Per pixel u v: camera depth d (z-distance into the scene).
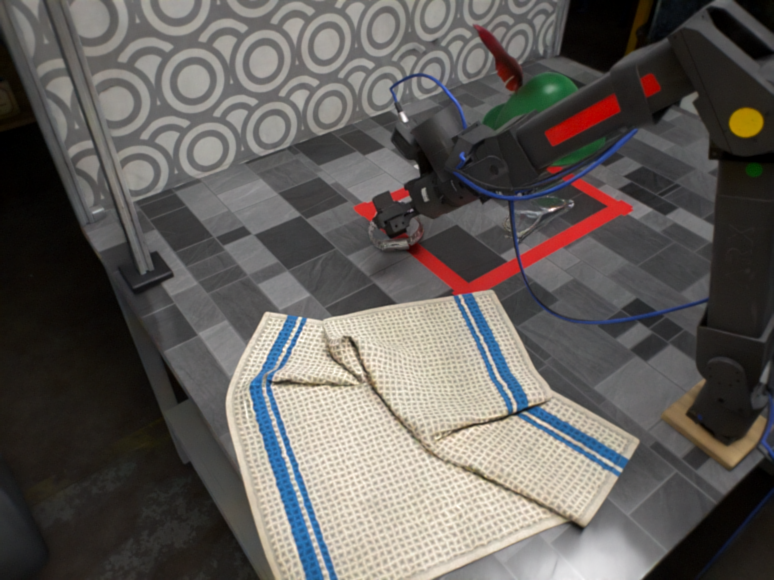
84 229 0.979
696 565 1.298
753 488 1.426
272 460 0.679
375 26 1.134
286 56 1.057
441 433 0.684
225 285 0.887
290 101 1.113
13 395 1.608
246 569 1.287
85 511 1.378
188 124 1.017
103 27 0.859
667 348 0.803
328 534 0.619
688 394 0.735
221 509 1.147
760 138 0.487
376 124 1.228
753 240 0.549
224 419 0.721
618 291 0.881
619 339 0.814
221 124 1.054
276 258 0.930
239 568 1.289
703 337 0.628
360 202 1.036
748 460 0.685
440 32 1.237
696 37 0.478
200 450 1.232
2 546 1.170
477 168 0.694
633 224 0.995
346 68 1.147
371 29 1.133
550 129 0.622
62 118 0.893
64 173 0.919
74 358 1.699
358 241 0.961
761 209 0.530
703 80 0.491
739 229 0.552
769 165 0.508
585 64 3.104
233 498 1.158
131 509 1.382
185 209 1.019
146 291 0.877
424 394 0.732
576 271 0.912
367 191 1.059
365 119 1.243
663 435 0.708
